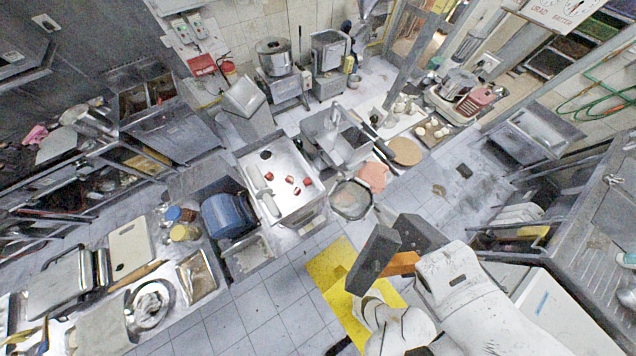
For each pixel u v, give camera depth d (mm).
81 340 615
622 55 1083
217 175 654
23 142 1107
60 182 1174
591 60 1209
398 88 666
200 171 661
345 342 1278
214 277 761
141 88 1383
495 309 142
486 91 1022
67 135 1182
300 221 769
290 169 637
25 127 1197
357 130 597
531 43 2003
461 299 158
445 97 1133
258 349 1252
